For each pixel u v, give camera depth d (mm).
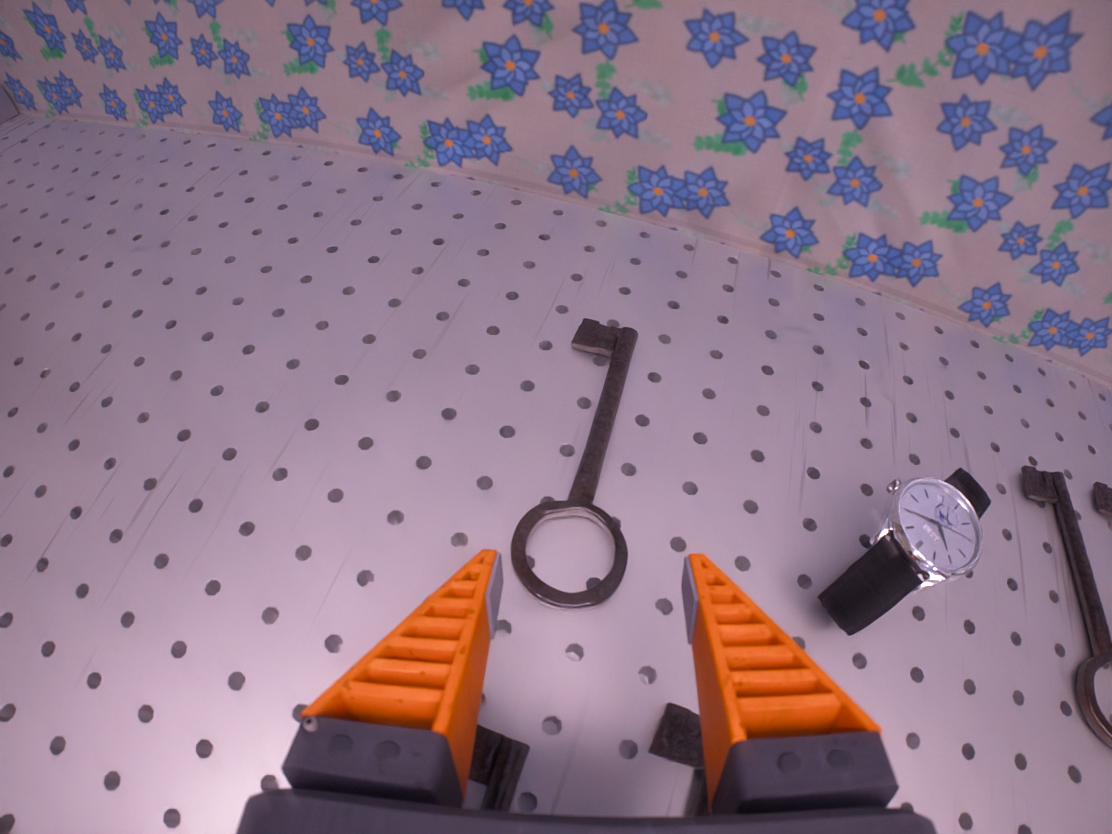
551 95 284
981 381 283
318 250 294
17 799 139
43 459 209
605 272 300
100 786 144
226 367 245
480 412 243
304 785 97
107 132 368
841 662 193
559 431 241
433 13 263
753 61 240
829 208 285
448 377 252
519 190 337
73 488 203
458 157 330
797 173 276
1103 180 215
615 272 301
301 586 194
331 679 177
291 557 199
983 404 273
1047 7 177
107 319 257
